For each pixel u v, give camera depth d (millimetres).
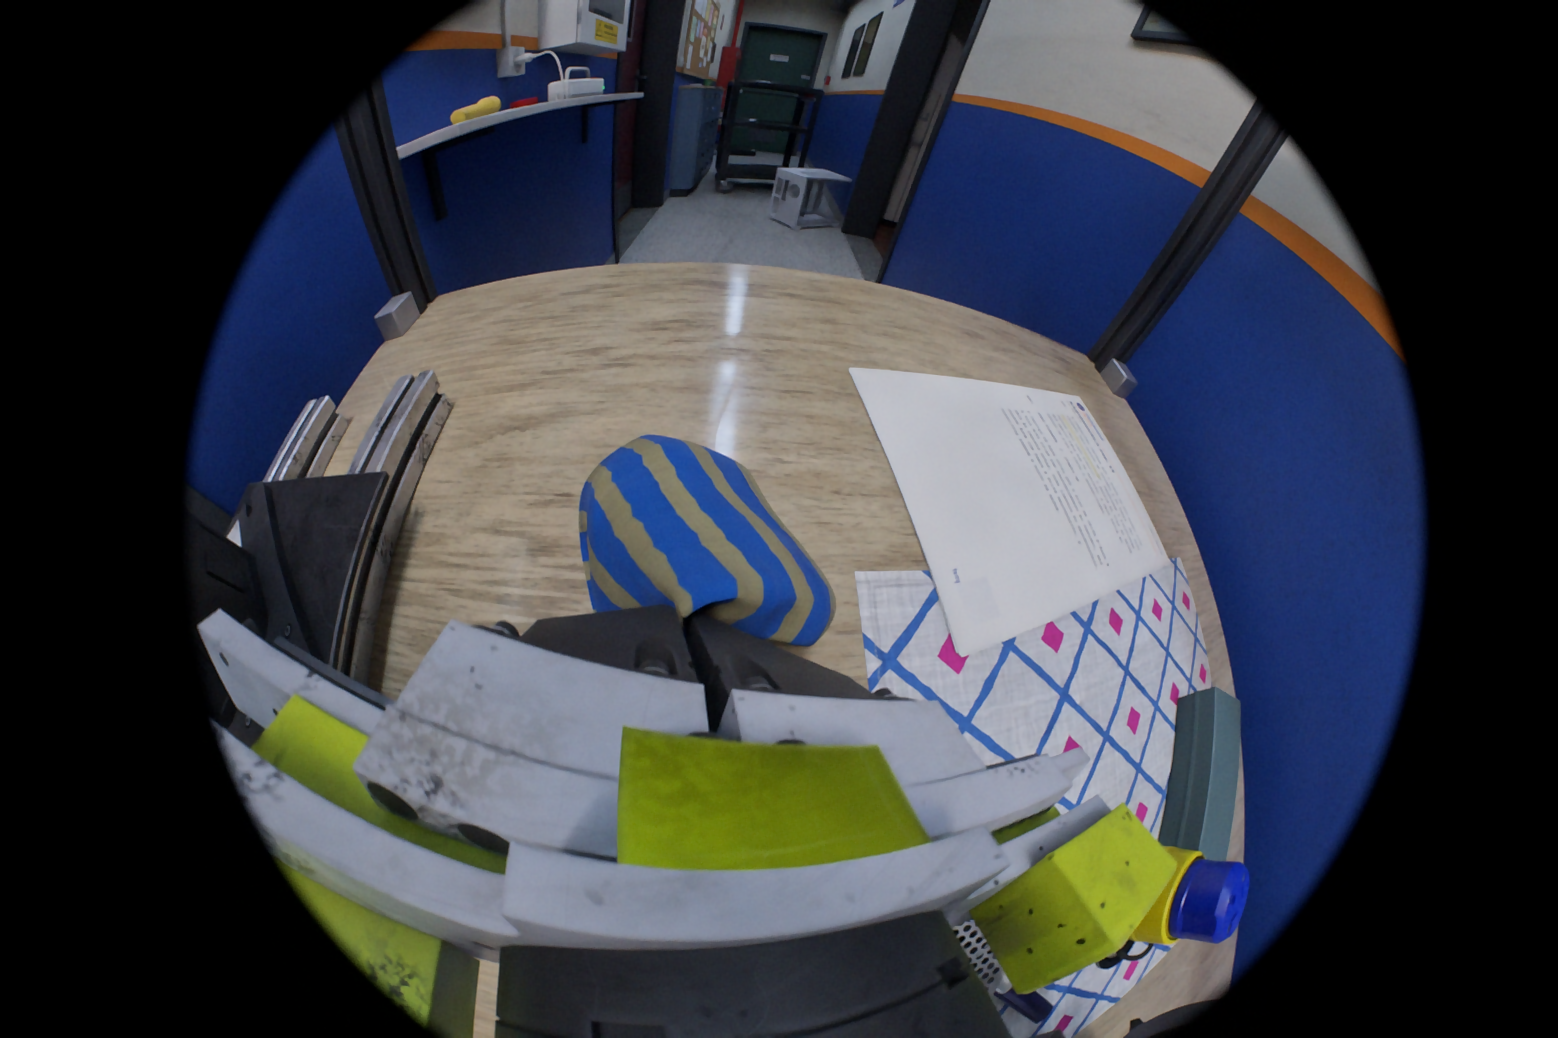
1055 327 667
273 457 152
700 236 1815
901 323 340
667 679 55
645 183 1849
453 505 172
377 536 133
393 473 143
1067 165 470
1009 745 175
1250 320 233
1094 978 87
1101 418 364
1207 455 360
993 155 691
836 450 244
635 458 162
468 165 340
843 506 226
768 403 252
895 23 902
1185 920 57
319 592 85
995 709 184
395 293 204
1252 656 261
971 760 58
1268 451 250
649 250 1656
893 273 1479
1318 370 146
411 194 245
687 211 2032
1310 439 179
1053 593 226
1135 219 374
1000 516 246
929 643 196
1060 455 299
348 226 157
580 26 255
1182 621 249
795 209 1927
